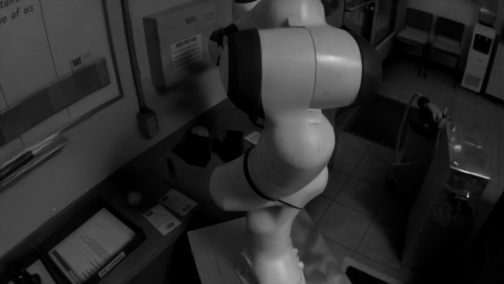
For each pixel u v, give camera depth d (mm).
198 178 1230
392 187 2378
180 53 1120
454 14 3732
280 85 381
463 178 1335
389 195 2339
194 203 1125
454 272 1729
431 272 1761
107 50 941
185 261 1148
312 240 963
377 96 3563
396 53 4648
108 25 901
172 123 1339
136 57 1034
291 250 821
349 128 3055
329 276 857
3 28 622
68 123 914
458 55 3573
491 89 3507
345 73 383
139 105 1156
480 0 3358
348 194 2370
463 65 4022
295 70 374
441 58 4208
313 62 374
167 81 1120
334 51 379
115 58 973
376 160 2673
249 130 1476
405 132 2992
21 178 827
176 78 1151
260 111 408
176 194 1160
